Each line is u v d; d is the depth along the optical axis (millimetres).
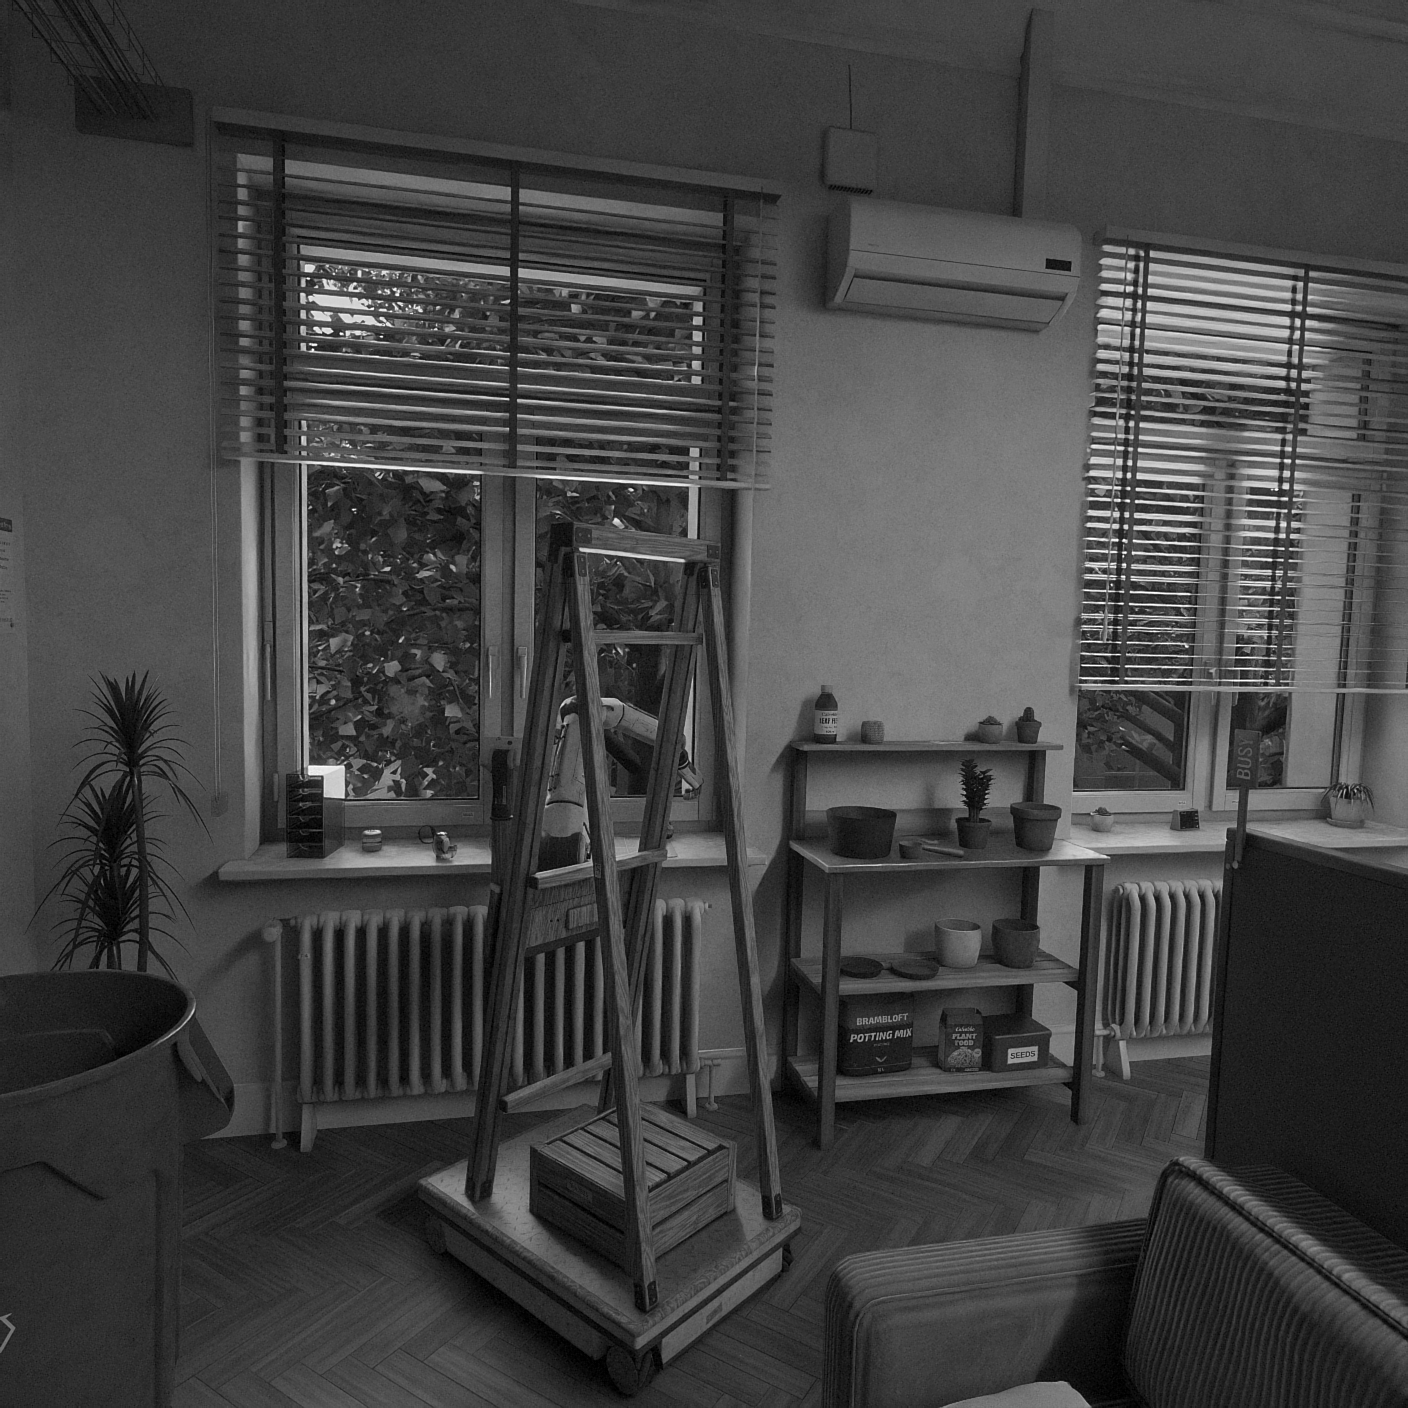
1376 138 3467
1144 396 3290
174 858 2787
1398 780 3831
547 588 2012
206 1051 1919
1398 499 3838
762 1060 2255
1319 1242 1195
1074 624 3362
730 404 2973
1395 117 3457
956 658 3275
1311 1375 1105
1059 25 3122
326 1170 2708
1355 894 1383
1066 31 3135
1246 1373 1191
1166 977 3452
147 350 2664
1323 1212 1338
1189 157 3311
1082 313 3272
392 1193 2605
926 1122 3060
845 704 3201
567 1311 2006
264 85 2674
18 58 2542
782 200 3016
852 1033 3034
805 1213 2560
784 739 3164
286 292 2927
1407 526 3800
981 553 3263
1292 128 3389
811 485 3113
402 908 2940
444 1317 2140
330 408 2981
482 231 2774
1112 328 3257
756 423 2994
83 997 2027
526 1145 2536
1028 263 2994
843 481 3135
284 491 2972
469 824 3179
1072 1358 1428
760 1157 2253
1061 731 3386
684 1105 3090
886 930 3301
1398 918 1319
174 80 2625
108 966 2530
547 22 2822
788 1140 2930
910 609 3223
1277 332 3382
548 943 2332
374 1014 2808
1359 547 3881
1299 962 1476
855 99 3040
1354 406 3510
